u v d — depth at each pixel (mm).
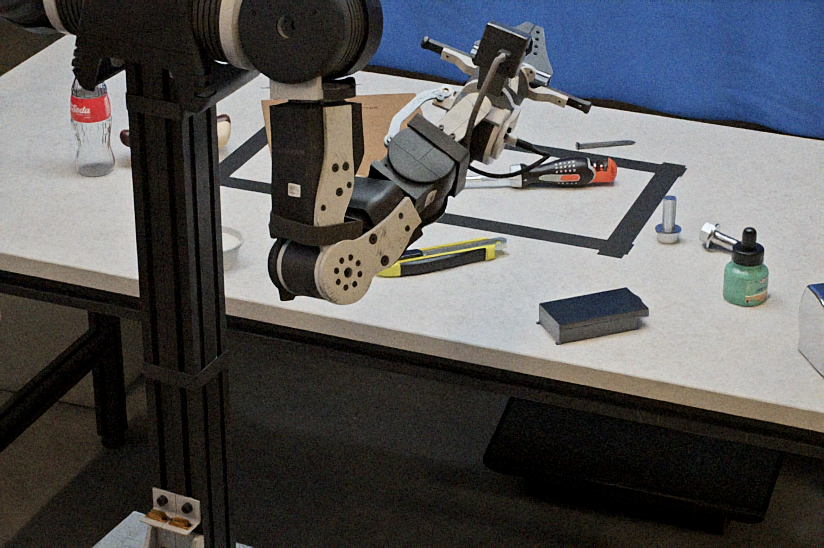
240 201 2625
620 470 3249
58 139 2799
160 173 1975
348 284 1874
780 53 2783
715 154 2756
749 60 2816
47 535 3224
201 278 2031
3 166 2720
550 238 2530
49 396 3213
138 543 2369
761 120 2842
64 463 3409
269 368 3688
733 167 2718
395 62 3025
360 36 1846
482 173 1994
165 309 2042
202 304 2043
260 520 3261
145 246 2021
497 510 3287
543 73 2079
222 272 2065
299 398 3596
